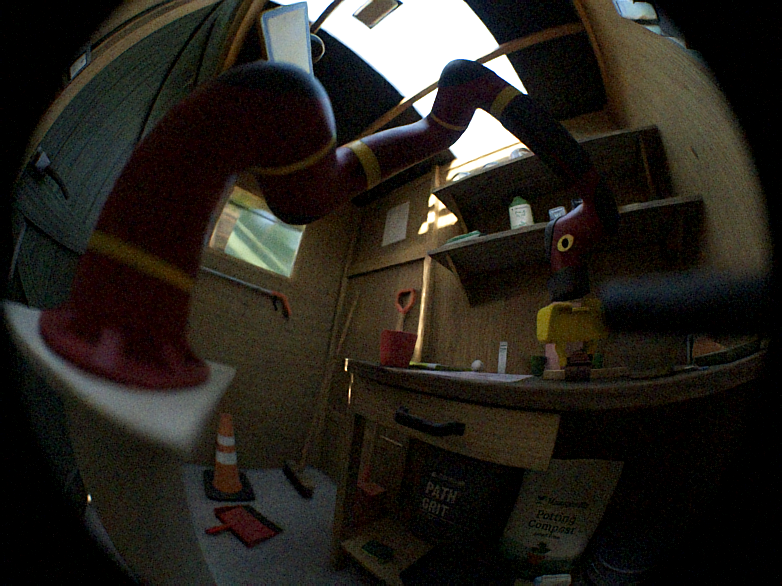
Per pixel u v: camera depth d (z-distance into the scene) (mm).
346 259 1649
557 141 262
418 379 429
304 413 1278
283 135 189
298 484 887
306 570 319
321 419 1315
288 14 143
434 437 364
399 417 382
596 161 486
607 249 508
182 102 96
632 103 277
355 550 381
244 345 1093
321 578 296
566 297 370
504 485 505
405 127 418
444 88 349
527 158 608
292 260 2579
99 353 53
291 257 2573
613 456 300
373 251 1496
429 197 1198
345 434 565
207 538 267
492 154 997
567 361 327
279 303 1283
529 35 384
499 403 302
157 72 199
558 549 172
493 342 759
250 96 133
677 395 92
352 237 1695
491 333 776
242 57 618
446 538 406
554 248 389
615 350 430
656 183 338
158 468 77
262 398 1108
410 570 281
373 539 430
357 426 560
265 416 1094
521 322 704
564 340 331
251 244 2225
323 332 1477
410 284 1159
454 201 891
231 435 762
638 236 388
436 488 531
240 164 179
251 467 933
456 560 312
